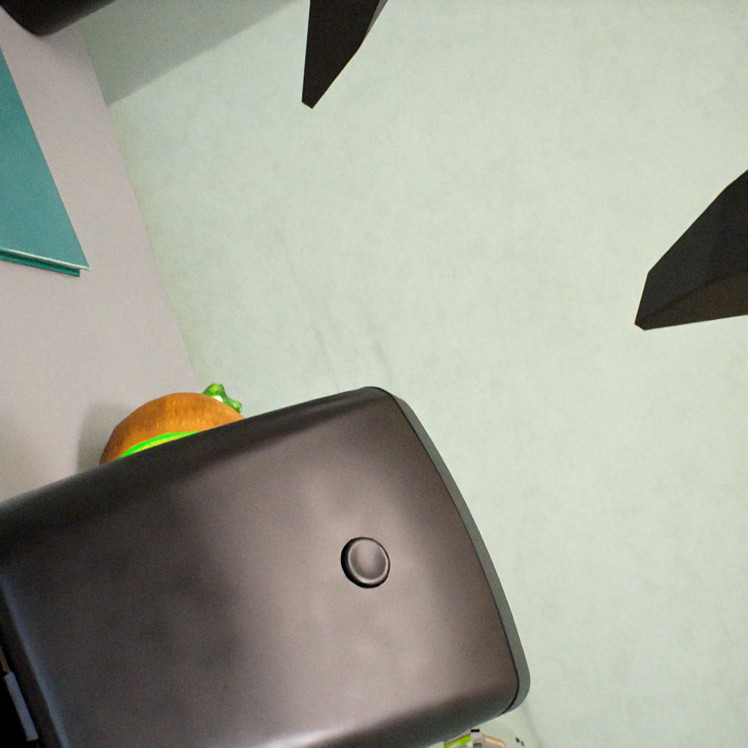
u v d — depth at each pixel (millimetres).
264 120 674
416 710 288
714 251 170
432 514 308
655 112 601
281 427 302
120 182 643
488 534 586
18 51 607
